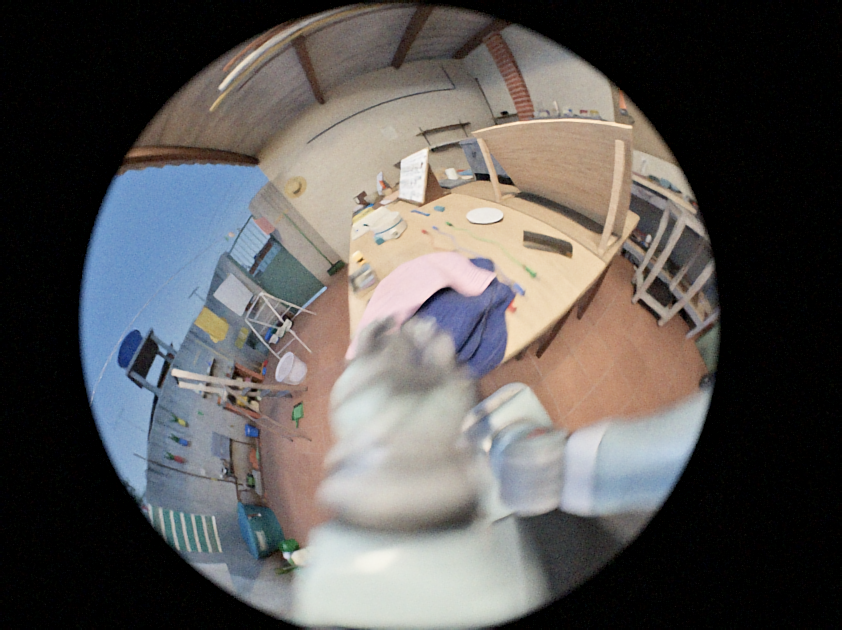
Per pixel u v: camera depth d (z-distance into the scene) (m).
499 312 0.215
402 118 0.849
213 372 1.489
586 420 0.324
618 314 0.369
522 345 0.184
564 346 0.628
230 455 0.933
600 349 0.430
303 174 1.183
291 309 2.737
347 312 1.897
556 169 0.125
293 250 1.953
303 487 0.828
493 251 0.290
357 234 0.805
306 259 2.144
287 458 1.124
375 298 0.363
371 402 0.055
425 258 0.351
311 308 2.574
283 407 1.628
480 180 0.590
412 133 1.059
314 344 1.927
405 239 0.491
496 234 0.312
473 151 0.398
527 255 0.240
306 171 1.167
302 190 1.349
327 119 0.656
